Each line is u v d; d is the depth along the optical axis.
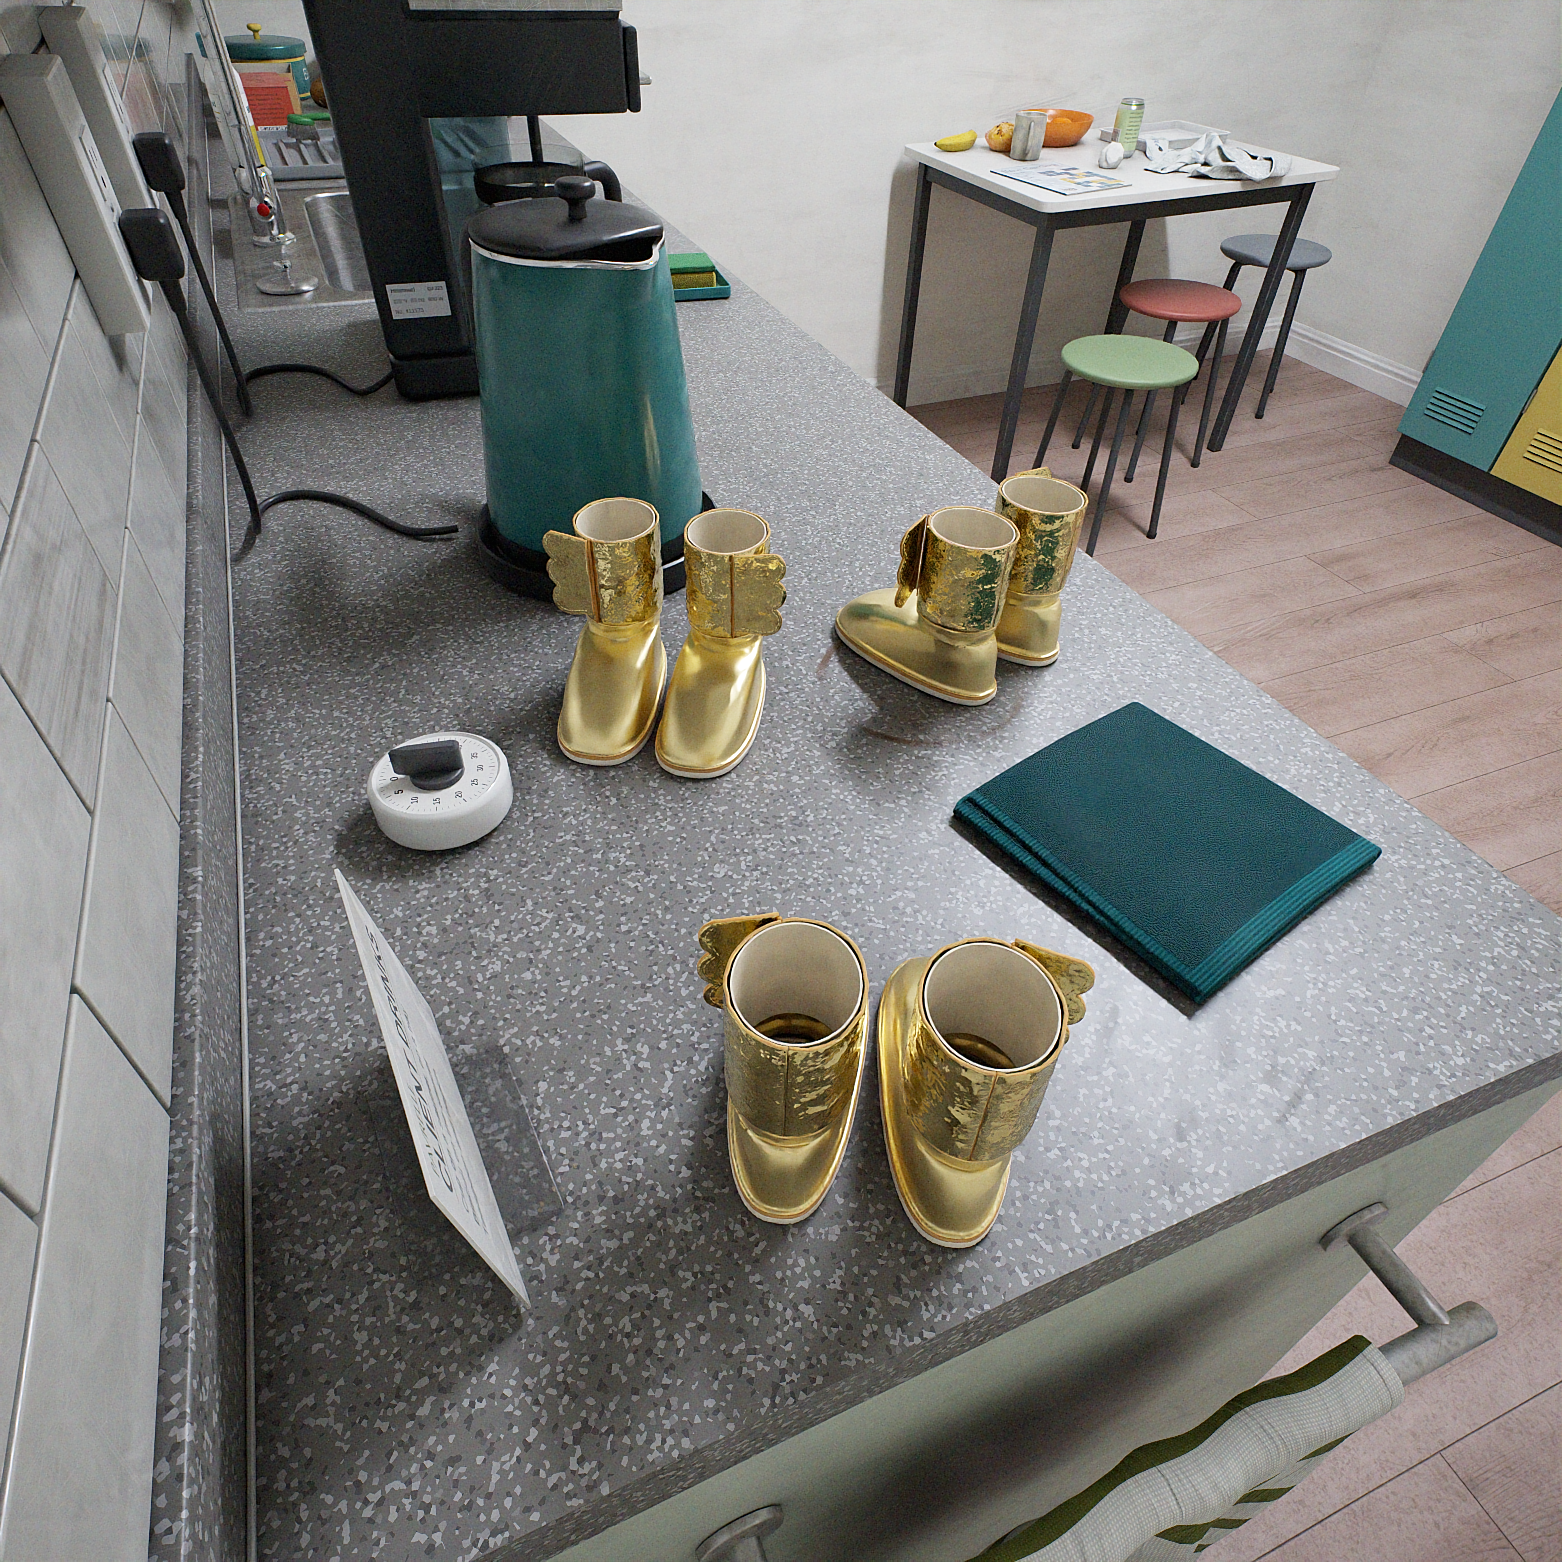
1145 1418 0.675
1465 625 2.365
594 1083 0.420
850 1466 0.426
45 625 0.356
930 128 2.783
